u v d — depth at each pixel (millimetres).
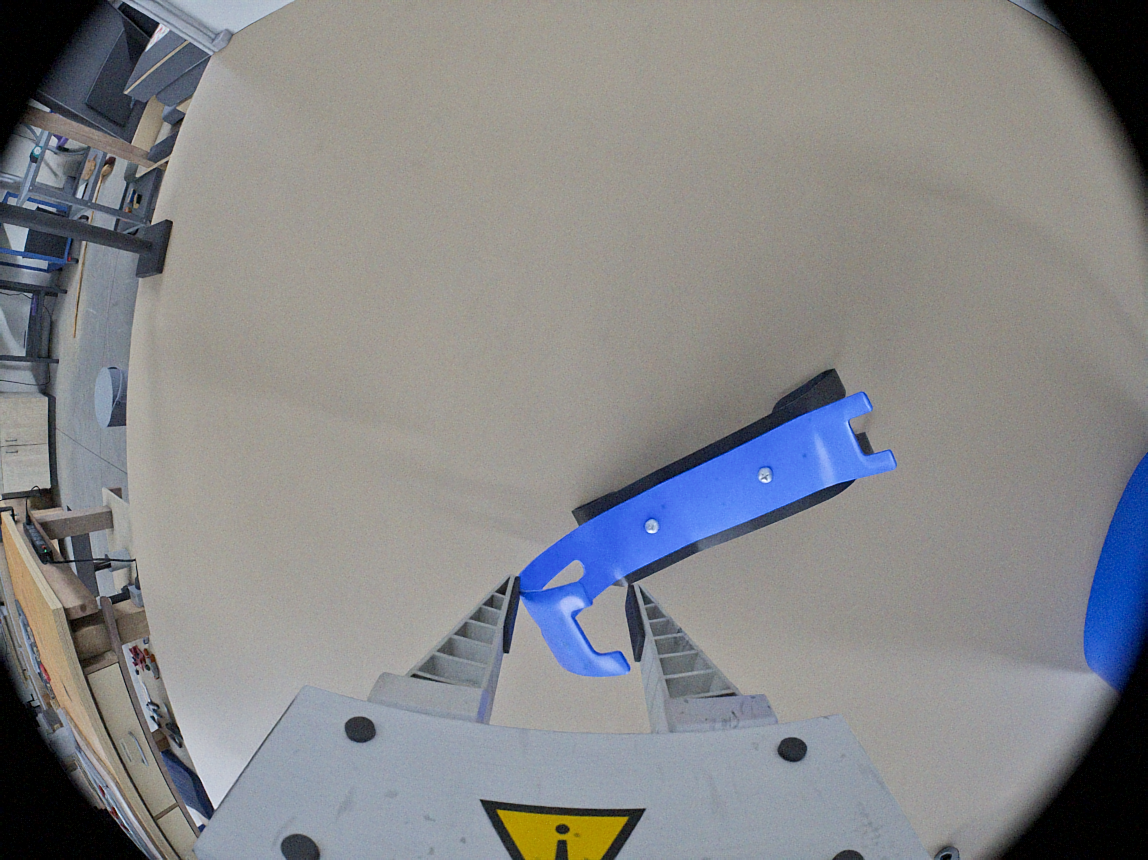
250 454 317
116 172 1822
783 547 236
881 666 220
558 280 262
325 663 305
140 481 366
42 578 562
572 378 261
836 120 224
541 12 264
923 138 210
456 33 278
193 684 360
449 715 84
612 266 256
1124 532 151
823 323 231
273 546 313
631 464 254
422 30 285
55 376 2025
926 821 197
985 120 195
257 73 331
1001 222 199
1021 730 182
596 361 258
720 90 240
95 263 1824
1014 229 196
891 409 222
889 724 215
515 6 268
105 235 280
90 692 562
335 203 298
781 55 229
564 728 263
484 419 272
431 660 107
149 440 358
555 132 262
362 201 292
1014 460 201
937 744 204
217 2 282
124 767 573
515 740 72
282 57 323
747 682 239
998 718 191
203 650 348
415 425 282
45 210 1510
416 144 283
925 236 214
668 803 58
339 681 303
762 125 235
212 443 329
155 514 359
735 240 241
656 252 250
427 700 87
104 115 874
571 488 261
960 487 211
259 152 321
